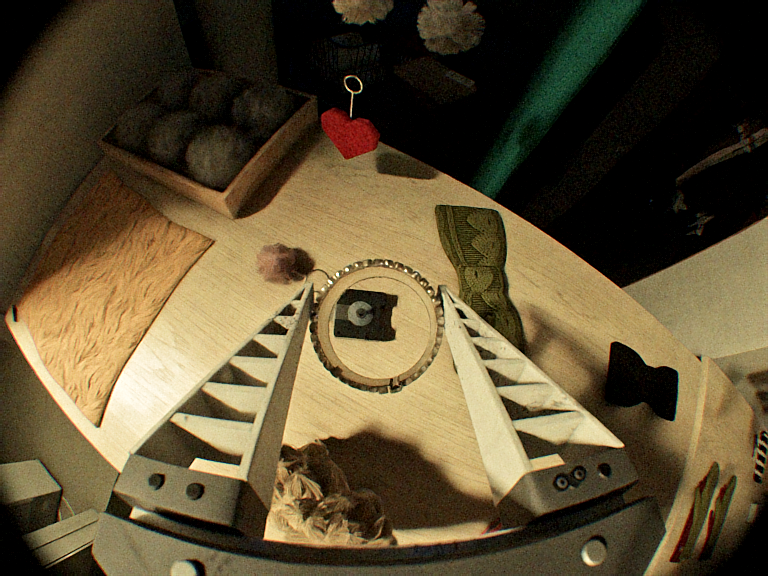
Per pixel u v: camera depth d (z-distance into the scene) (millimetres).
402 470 303
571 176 375
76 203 325
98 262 306
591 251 1590
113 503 815
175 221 345
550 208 431
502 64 2122
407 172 418
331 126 308
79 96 262
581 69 224
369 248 374
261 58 611
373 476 296
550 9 2238
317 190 388
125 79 331
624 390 357
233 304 328
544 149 572
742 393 500
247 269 343
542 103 292
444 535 283
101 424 253
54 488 686
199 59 1659
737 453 378
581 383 364
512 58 2212
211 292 328
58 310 269
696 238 1986
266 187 379
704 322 580
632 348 396
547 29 2508
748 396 485
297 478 185
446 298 147
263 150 338
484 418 90
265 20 519
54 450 799
